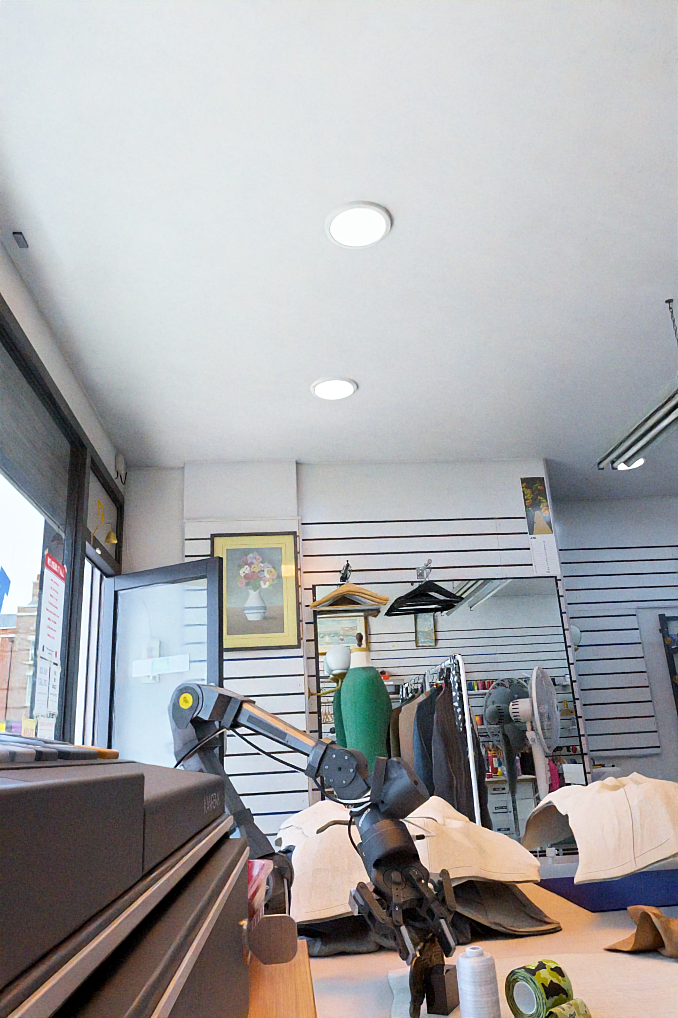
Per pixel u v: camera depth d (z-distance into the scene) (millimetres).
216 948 223
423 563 4371
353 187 2326
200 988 187
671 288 2951
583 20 1826
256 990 416
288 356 3294
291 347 3222
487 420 4065
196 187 2289
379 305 2953
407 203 2407
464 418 4023
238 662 4024
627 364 3537
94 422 3677
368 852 980
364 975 1010
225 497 4339
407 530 4429
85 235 2469
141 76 1908
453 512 4489
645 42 1894
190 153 2159
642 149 2240
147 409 3714
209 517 4292
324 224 2477
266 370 3403
